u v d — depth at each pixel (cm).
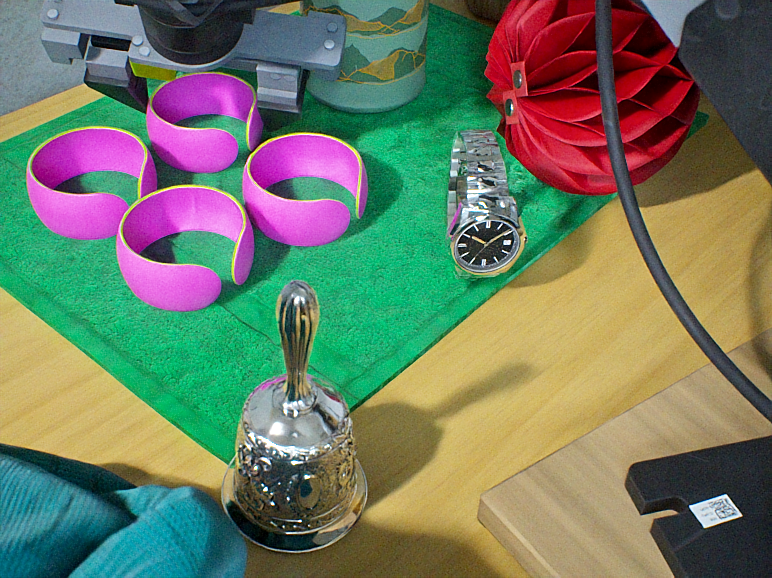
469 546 41.2
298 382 36.9
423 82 66.3
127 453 44.4
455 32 74.5
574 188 57.8
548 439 45.6
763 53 28.6
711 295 53.4
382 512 42.3
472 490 43.3
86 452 44.4
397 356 48.8
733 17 28.6
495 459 44.6
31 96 69.7
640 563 38.8
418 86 65.5
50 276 52.6
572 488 41.4
